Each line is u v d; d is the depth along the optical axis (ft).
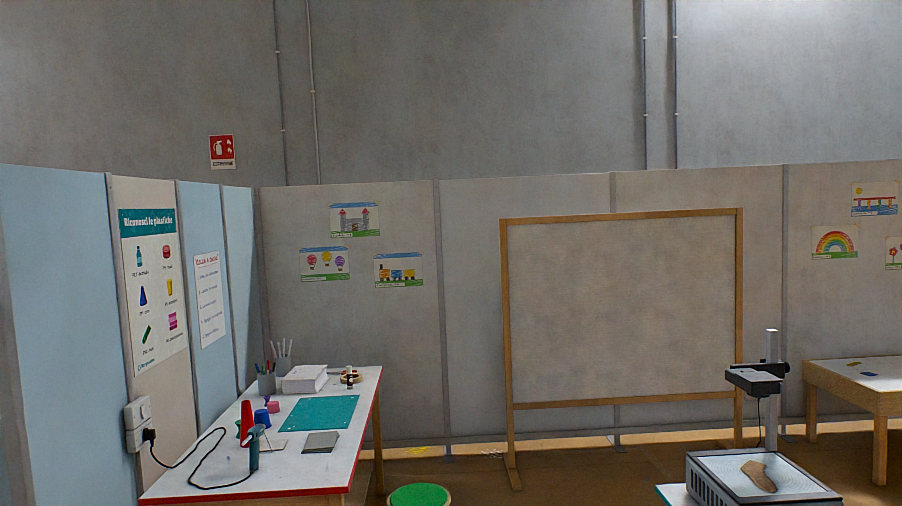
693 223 10.566
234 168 15.040
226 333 9.238
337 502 5.955
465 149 15.218
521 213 11.340
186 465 6.511
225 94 14.867
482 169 15.284
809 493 5.901
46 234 5.029
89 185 5.702
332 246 11.264
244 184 15.098
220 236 9.183
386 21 14.841
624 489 10.075
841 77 15.396
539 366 10.715
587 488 10.169
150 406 6.464
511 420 10.756
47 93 14.708
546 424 11.763
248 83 14.862
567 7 14.970
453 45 14.957
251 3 14.680
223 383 9.003
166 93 14.813
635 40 15.111
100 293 5.800
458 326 11.507
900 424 12.255
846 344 11.832
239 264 10.023
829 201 11.539
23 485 4.588
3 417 4.530
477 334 11.536
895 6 15.271
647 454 11.391
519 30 14.981
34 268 4.856
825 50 15.313
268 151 15.041
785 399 11.876
